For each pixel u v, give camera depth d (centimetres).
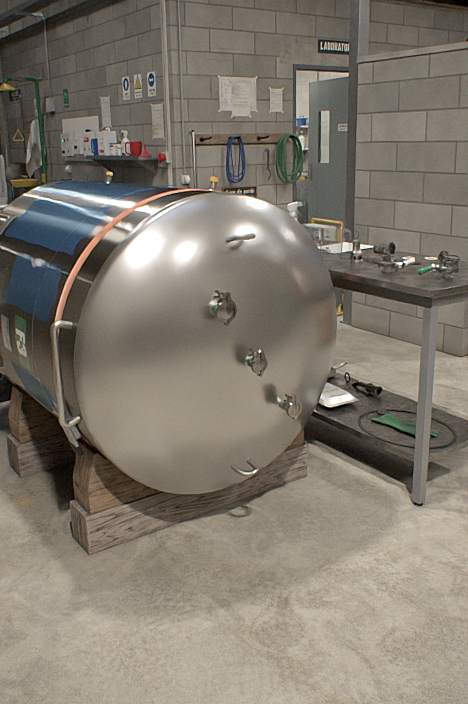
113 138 697.9
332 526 267.6
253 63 647.8
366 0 490.1
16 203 317.7
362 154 507.6
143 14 625.4
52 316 235.5
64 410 227.1
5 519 277.5
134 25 642.1
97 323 215.2
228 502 284.5
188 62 610.0
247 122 658.8
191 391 227.2
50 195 302.5
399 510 277.9
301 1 662.3
